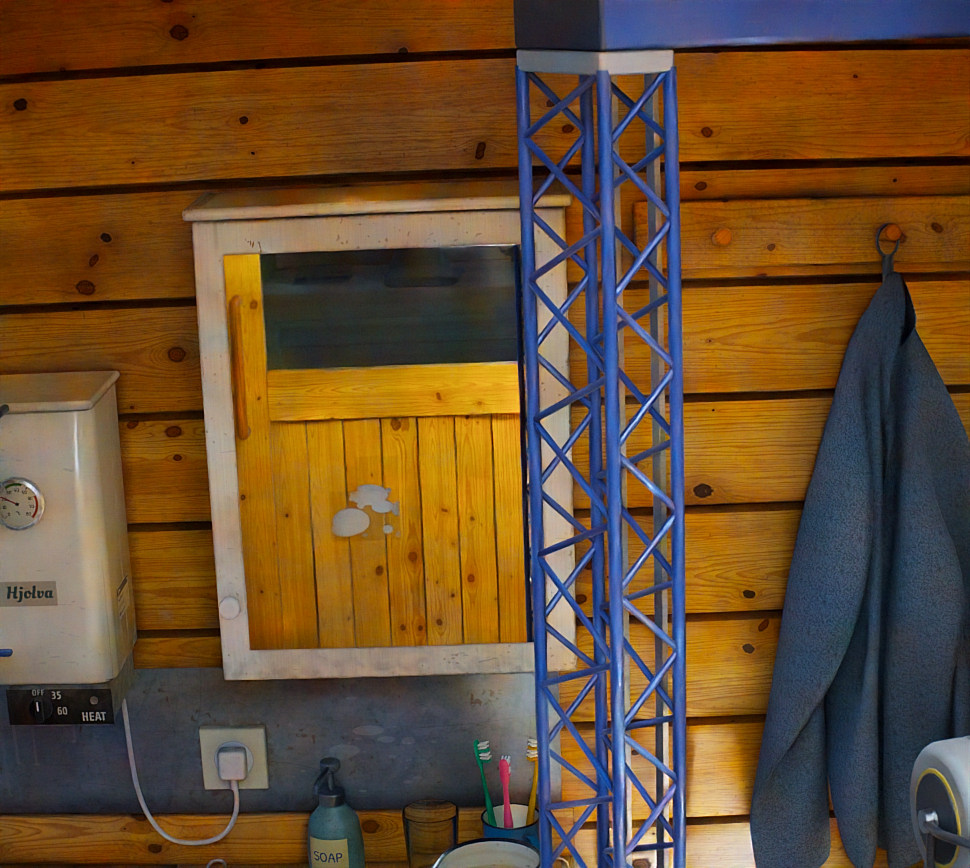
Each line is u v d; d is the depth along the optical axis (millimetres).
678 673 1378
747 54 2247
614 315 1295
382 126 2270
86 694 2248
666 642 1370
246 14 2241
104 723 2256
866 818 2315
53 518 2195
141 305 2328
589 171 1395
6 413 2169
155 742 2430
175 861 2457
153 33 2246
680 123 2267
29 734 2429
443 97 2262
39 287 2317
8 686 2414
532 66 1337
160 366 2338
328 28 2244
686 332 2324
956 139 2267
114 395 2304
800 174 2279
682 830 1406
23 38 2248
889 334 2209
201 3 2238
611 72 1260
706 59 2249
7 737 2431
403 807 2447
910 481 2237
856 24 1345
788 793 2390
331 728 2423
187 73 2257
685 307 2317
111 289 2317
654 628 1361
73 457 2179
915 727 2320
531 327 1397
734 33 1299
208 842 2427
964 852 1171
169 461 2365
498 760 2431
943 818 1191
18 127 2272
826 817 2416
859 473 2232
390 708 2416
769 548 2385
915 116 2262
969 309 2315
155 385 2344
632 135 2271
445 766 2433
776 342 2326
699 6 1282
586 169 1395
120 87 2261
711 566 2391
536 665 1458
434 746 2427
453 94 2261
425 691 2410
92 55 2252
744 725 2439
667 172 1298
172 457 2364
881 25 1356
